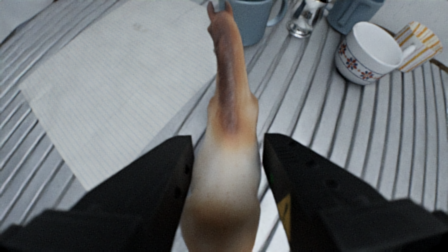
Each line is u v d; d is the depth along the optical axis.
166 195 0.057
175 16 0.302
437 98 0.279
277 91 0.252
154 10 0.308
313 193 0.053
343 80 0.270
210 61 0.265
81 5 0.316
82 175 0.194
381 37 0.234
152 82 0.247
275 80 0.259
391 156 0.227
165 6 0.313
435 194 0.212
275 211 0.195
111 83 0.244
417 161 0.226
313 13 0.242
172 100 0.238
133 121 0.224
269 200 0.200
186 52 0.269
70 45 0.270
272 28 0.304
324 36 0.324
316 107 0.247
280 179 0.072
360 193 0.051
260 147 0.223
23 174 0.186
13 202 0.174
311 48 0.291
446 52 0.300
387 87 0.275
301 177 0.062
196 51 0.271
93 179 0.194
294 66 0.287
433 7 0.251
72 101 0.230
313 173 0.064
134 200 0.051
